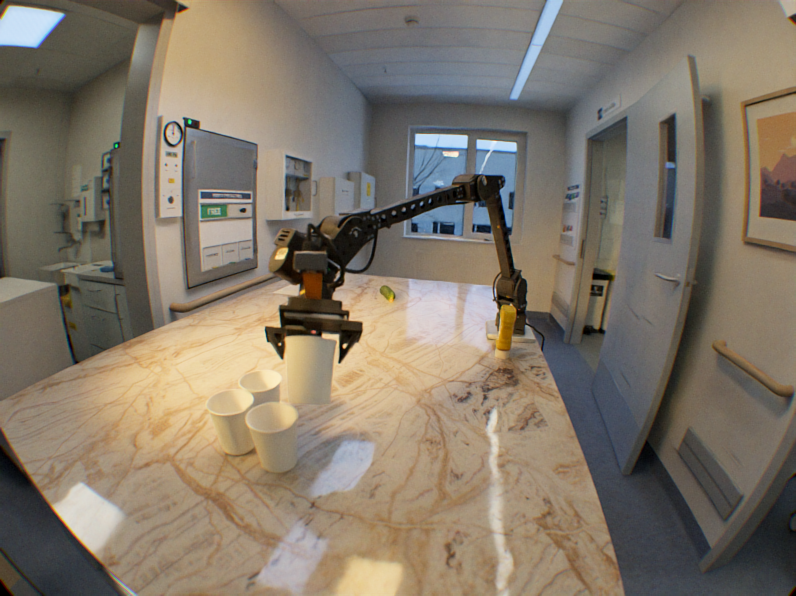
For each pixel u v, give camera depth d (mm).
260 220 1866
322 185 2638
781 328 657
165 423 514
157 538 280
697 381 1151
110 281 1417
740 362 807
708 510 807
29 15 480
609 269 3705
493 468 484
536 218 3749
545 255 3829
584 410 2015
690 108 960
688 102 966
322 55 2281
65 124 1908
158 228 1118
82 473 327
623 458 1411
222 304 1275
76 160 2009
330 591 270
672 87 1085
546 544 330
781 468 489
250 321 1103
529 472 470
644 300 1539
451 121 3661
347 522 374
